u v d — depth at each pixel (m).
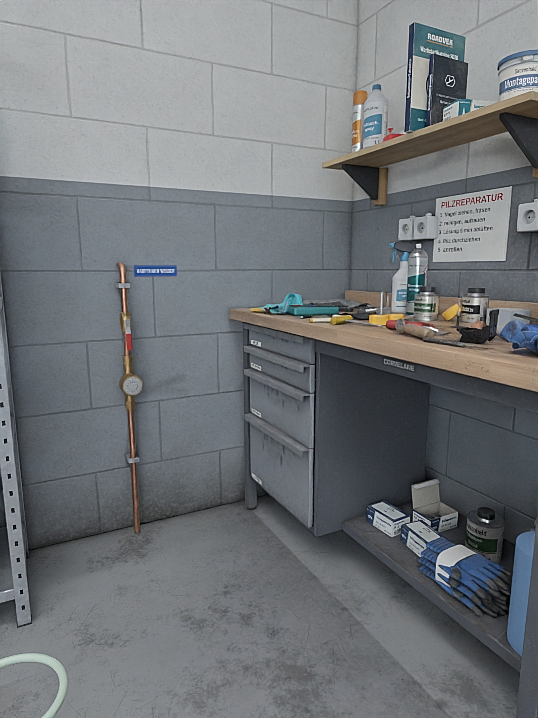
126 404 1.784
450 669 1.245
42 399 1.712
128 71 1.667
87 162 1.655
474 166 1.578
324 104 2.020
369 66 1.985
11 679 1.218
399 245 1.707
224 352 1.997
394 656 1.287
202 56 1.769
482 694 1.172
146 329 1.837
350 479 1.626
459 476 1.744
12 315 1.628
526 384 0.809
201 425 2.003
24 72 1.533
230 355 2.011
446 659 1.277
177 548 1.785
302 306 1.654
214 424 2.029
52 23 1.546
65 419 1.758
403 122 1.842
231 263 1.948
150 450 1.922
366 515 1.679
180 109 1.764
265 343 1.777
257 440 1.914
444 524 1.575
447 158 1.672
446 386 1.023
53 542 1.809
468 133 1.441
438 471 1.833
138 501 1.873
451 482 1.780
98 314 1.751
